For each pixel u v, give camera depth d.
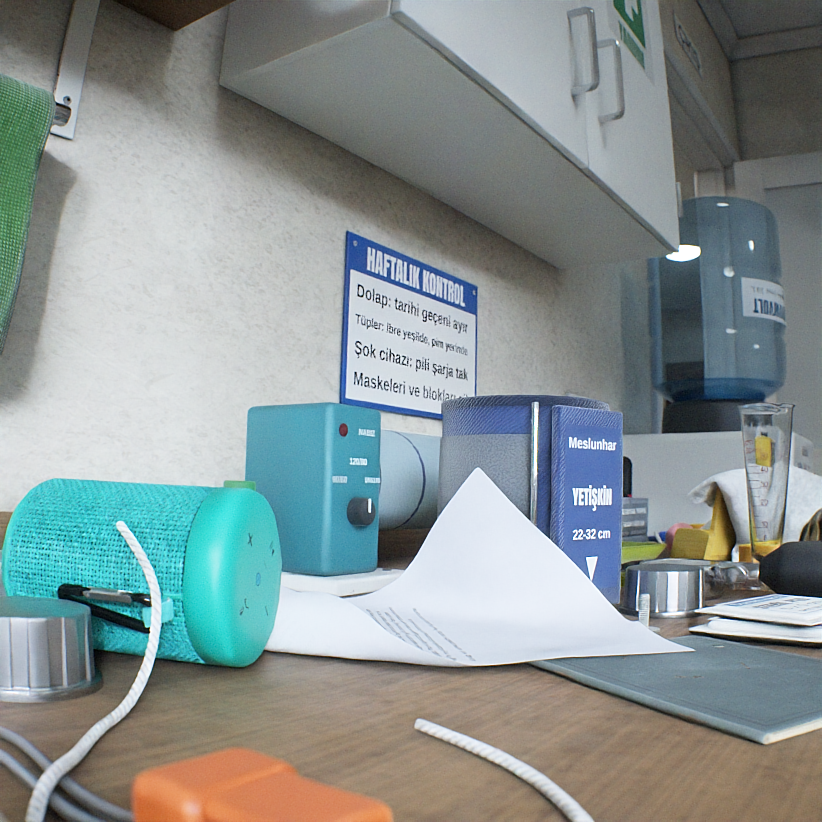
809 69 2.756
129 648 0.311
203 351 0.692
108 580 0.297
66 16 0.566
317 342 0.819
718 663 0.317
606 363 1.496
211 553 0.294
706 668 0.308
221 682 0.292
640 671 0.309
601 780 0.194
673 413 1.418
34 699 0.238
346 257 0.859
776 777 0.186
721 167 2.773
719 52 2.801
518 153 0.868
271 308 0.765
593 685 0.296
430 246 1.005
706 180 2.836
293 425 0.598
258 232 0.753
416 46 0.645
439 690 0.296
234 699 0.269
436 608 0.490
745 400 1.357
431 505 0.694
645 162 1.097
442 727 0.246
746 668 0.304
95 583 0.298
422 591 0.508
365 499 0.590
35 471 0.547
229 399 0.715
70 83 0.568
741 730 0.222
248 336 0.738
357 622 0.337
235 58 0.701
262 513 0.333
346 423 0.593
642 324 1.693
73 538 0.303
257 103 0.752
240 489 0.328
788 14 2.646
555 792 0.179
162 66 0.653
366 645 0.333
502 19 0.742
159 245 0.653
